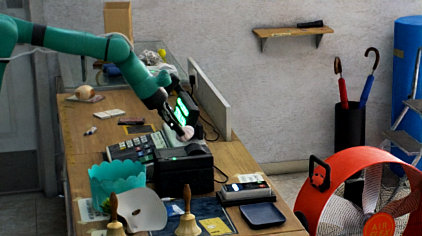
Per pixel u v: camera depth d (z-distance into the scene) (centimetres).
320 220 406.5
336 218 411.3
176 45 560.4
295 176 599.5
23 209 546.1
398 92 584.4
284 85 588.0
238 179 332.1
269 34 557.6
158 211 290.6
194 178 315.9
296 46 582.8
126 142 355.2
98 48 262.9
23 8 539.7
